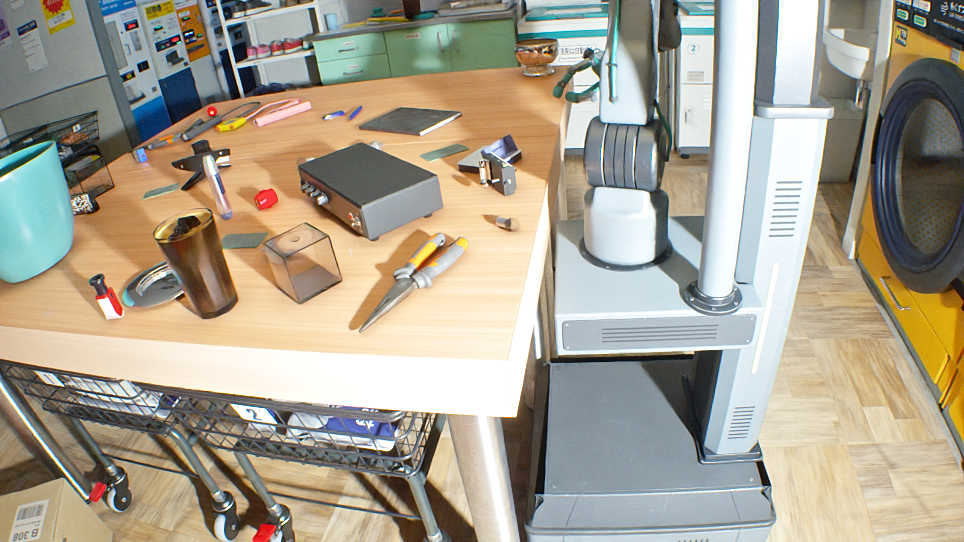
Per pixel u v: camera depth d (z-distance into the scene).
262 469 1.504
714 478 1.038
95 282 0.761
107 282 0.921
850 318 1.742
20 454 1.580
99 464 1.541
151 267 0.925
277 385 0.740
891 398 1.420
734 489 1.010
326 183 0.959
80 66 3.556
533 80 1.706
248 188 1.213
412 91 1.765
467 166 1.107
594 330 0.828
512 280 0.774
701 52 2.632
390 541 1.281
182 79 4.799
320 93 1.948
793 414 1.447
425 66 3.039
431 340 0.683
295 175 1.237
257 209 1.100
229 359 0.730
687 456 1.095
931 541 1.027
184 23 4.758
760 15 0.644
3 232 0.881
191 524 1.345
